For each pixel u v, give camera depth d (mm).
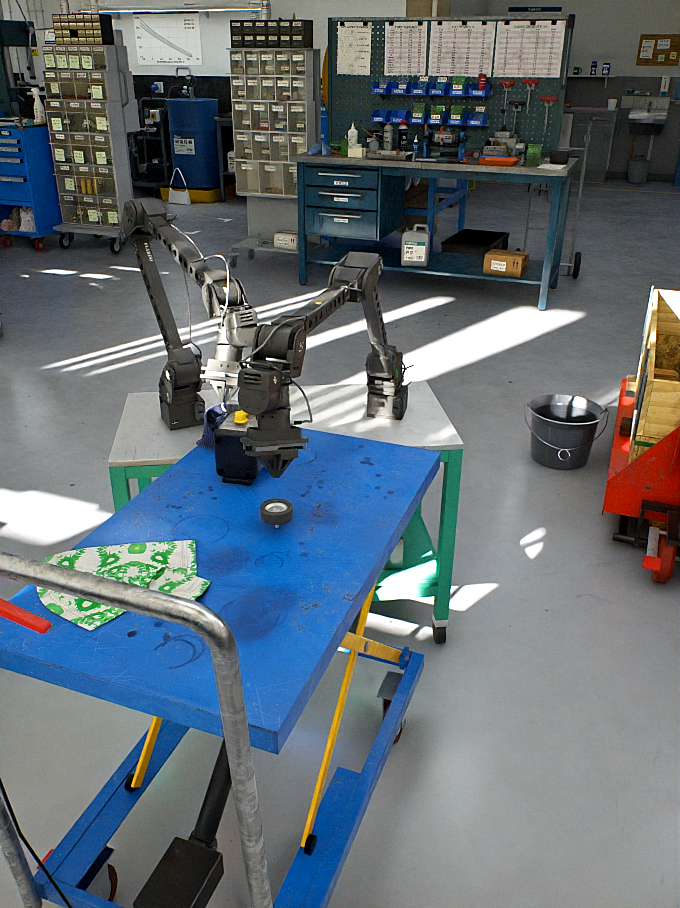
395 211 5653
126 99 6263
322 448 1677
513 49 5195
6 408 3726
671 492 2543
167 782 1819
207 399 2194
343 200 5358
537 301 5416
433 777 1837
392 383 2042
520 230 7625
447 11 6609
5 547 2679
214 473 1574
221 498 1485
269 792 1796
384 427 2037
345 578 1261
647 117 10118
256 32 5482
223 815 1741
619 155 10759
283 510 1376
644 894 1584
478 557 2645
